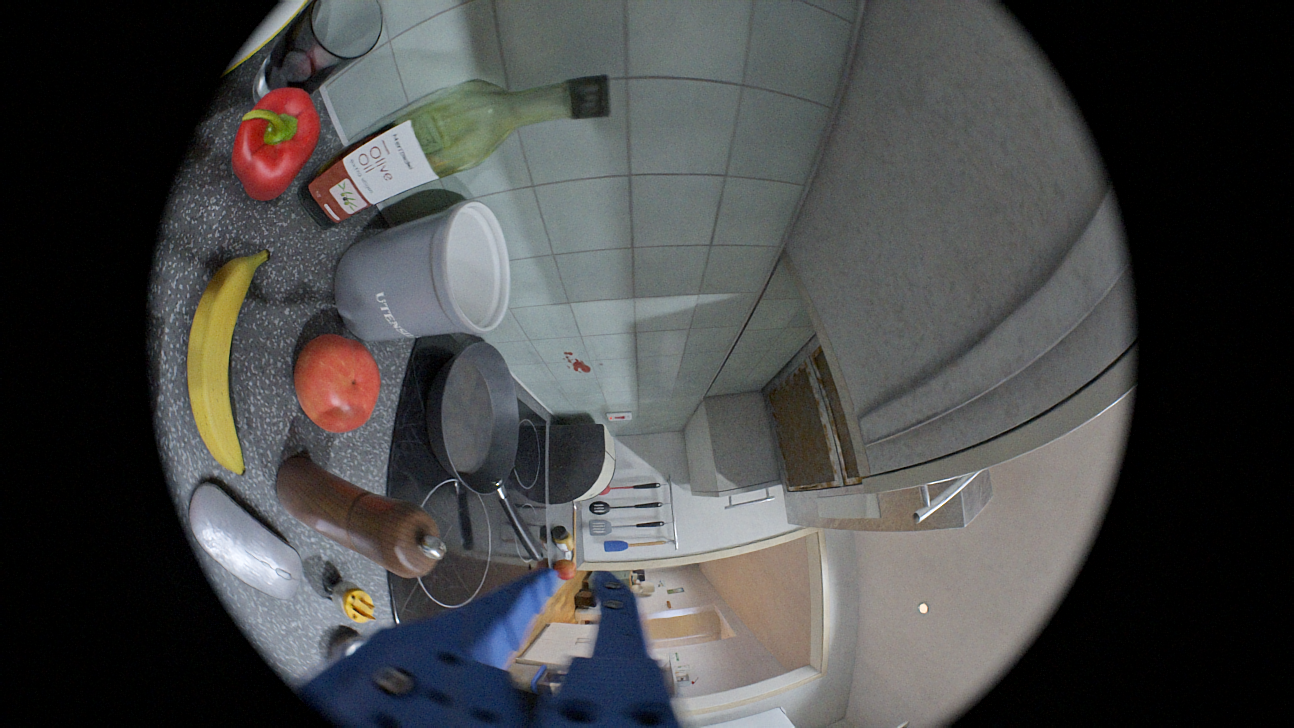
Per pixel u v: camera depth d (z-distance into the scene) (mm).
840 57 121
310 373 105
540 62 141
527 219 281
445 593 215
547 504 726
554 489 763
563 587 2763
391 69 96
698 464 990
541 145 210
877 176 159
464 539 308
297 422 107
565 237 312
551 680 937
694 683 1146
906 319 160
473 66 128
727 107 188
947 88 53
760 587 1952
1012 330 60
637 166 242
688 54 146
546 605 2101
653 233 319
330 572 80
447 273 169
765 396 855
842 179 204
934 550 465
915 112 92
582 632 1769
